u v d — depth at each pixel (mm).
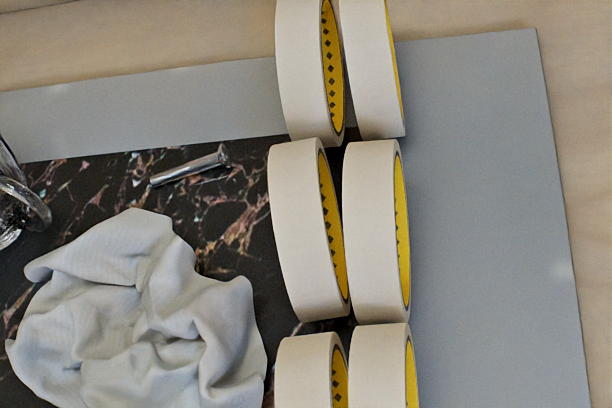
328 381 386
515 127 534
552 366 463
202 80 595
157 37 636
